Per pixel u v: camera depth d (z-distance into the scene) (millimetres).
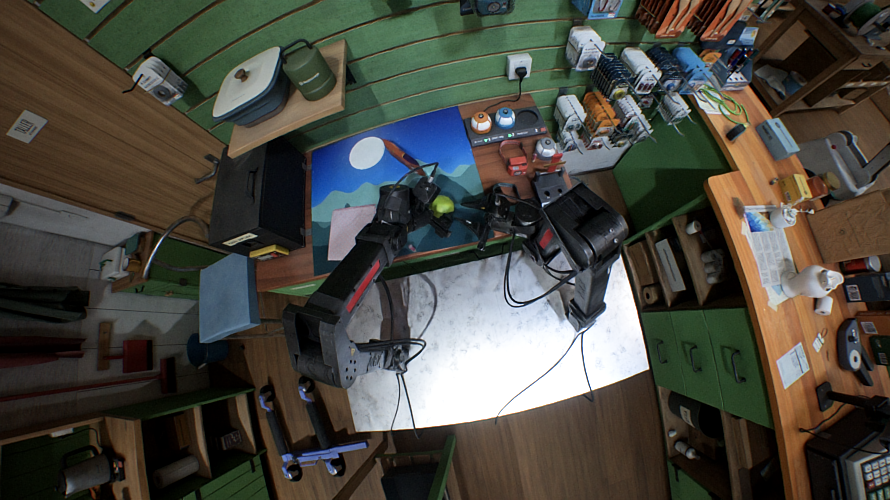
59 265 778
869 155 1338
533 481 1221
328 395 1509
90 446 611
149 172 730
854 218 434
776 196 637
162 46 383
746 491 588
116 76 386
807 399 447
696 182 944
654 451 1154
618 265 664
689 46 671
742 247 619
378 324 704
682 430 1078
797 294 515
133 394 1003
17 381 506
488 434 1345
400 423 623
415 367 662
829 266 535
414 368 661
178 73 459
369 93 764
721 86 761
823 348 475
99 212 778
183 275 1267
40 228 694
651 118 1117
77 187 616
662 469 1108
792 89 1399
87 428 673
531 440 1301
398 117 905
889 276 371
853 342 429
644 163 1298
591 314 505
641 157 1310
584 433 1267
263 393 1437
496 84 832
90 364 827
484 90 853
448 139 865
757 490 577
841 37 819
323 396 1510
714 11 428
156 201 896
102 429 708
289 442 1435
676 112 841
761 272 585
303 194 872
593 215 389
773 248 595
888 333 371
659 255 1146
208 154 784
